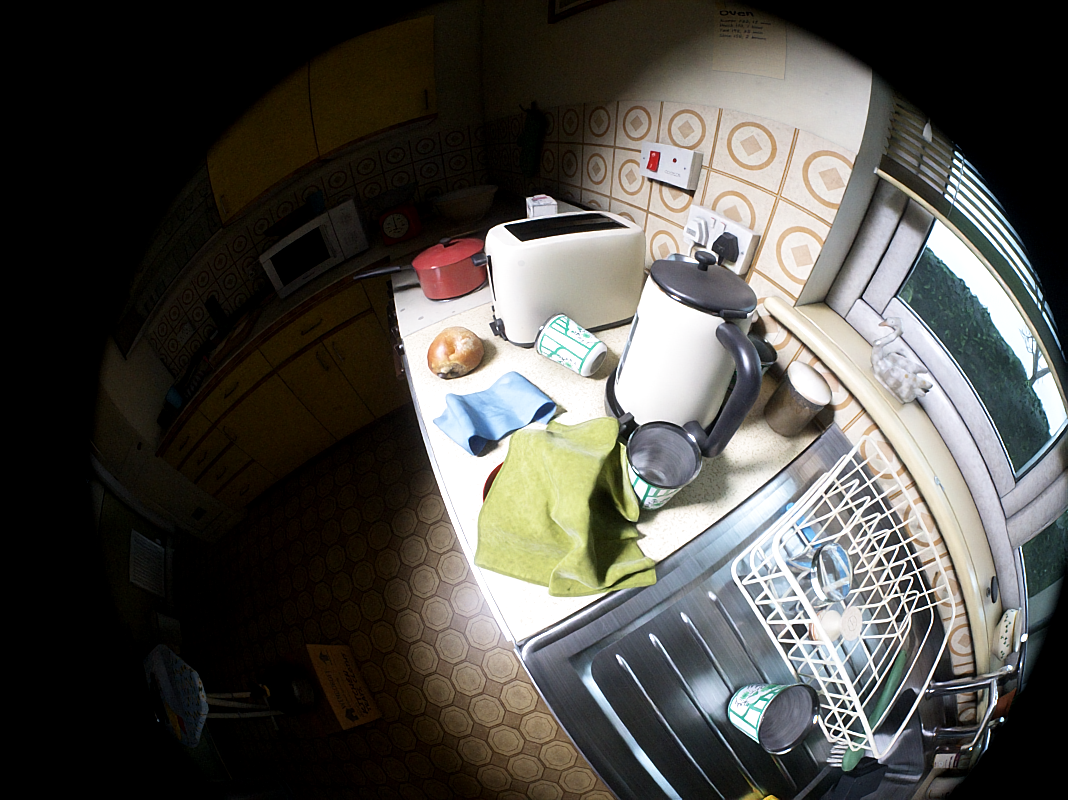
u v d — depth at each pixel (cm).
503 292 41.2
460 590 113.8
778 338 44.8
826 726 21.8
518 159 79.1
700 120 26.3
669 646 30.6
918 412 30.1
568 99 41.3
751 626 31.3
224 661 67.3
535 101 48.9
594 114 40.8
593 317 49.7
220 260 44.4
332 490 131.3
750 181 29.7
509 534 32.5
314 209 63.1
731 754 22.9
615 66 24.1
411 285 65.2
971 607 14.6
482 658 101.3
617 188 55.1
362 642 98.1
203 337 62.3
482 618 109.1
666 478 38.8
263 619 91.4
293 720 67.7
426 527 125.7
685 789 21.0
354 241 77.3
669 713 26.6
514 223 39.8
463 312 56.8
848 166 14.2
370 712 77.4
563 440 36.0
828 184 19.3
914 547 30.0
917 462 25.5
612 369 48.9
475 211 84.1
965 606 17.4
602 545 34.8
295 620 96.2
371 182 77.4
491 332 53.2
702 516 37.4
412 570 116.1
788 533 37.0
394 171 79.5
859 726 20.9
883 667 25.1
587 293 44.8
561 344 43.3
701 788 20.8
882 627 28.6
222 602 86.9
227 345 61.7
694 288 24.3
